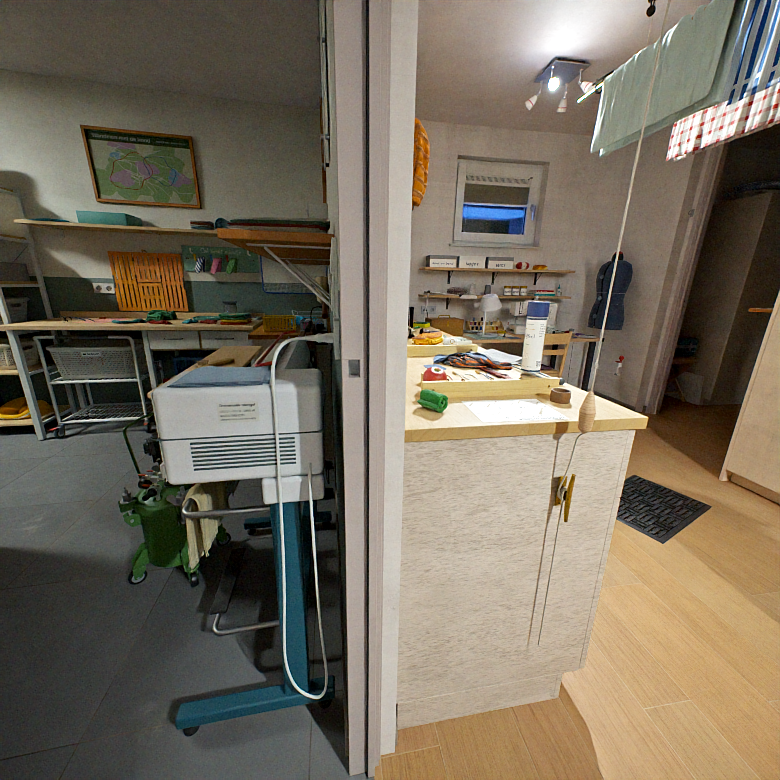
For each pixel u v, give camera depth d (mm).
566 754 962
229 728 1000
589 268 3698
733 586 1512
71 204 2798
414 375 1188
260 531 1764
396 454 711
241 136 2863
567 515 839
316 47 2157
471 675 994
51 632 1264
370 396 628
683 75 1401
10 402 2889
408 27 521
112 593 1415
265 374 794
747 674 1176
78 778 907
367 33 486
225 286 3141
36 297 2926
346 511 697
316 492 825
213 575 1501
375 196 540
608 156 3416
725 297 3566
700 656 1224
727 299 3549
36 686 1103
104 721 1017
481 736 992
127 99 2684
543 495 863
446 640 940
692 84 1365
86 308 3006
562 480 831
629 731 1015
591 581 975
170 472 752
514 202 3471
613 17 1897
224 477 776
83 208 2817
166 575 1499
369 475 672
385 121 530
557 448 832
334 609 1354
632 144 3425
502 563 901
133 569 1419
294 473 803
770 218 3262
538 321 1151
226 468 768
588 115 2944
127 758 942
